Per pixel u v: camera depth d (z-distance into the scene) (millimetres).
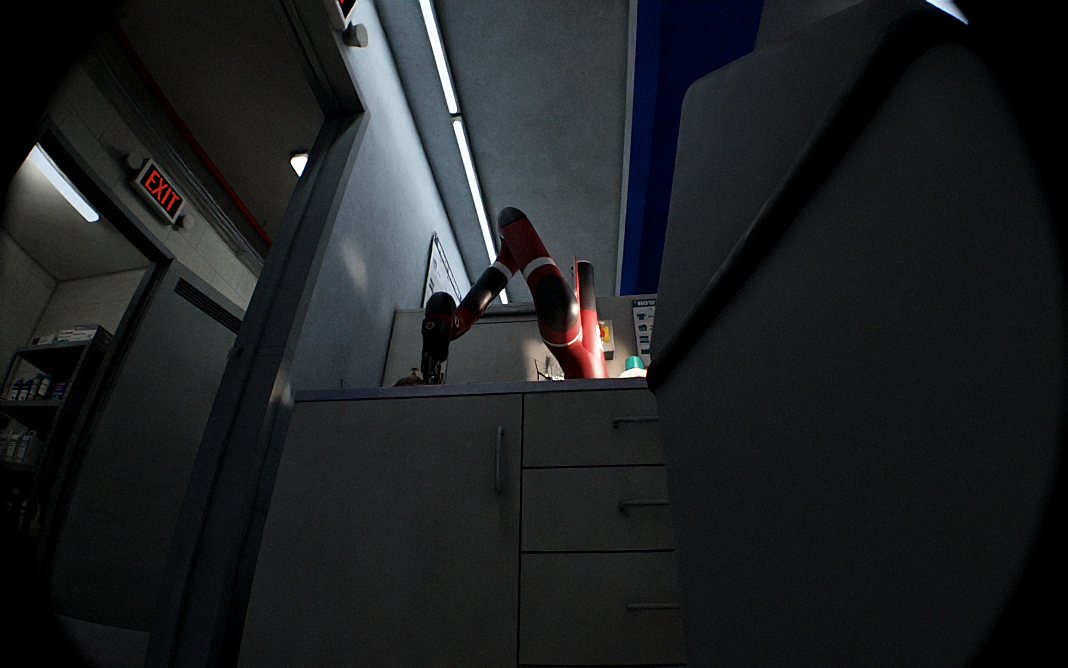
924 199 178
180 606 890
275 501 1035
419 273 2325
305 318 1323
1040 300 127
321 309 1412
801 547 238
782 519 257
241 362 1185
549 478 993
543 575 899
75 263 3472
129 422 2072
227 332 2712
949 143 164
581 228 2976
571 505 960
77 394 2626
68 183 2716
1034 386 128
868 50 200
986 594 134
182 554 944
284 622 901
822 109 244
